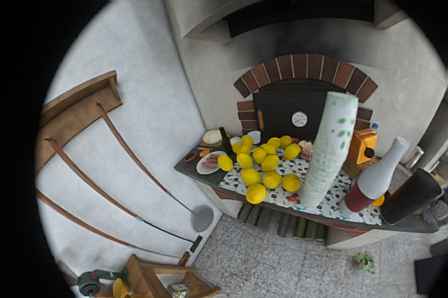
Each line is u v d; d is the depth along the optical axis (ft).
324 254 2.557
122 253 0.958
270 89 1.567
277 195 1.264
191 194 2.863
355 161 1.007
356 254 1.950
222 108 2.234
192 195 2.901
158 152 1.830
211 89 1.956
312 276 2.155
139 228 1.443
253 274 2.587
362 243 1.551
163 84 1.487
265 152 1.525
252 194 1.050
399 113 0.686
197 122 2.625
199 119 2.658
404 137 0.794
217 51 1.294
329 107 0.446
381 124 0.986
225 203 3.248
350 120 0.401
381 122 0.969
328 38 0.650
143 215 1.568
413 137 0.664
